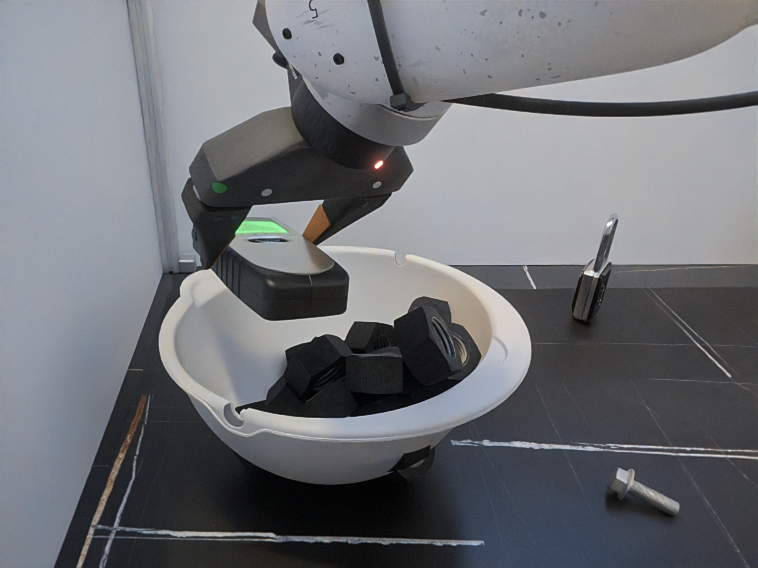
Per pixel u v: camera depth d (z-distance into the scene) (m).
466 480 0.507
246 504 0.472
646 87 0.758
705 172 0.829
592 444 0.555
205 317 0.512
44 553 0.402
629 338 0.715
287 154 0.303
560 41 0.168
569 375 0.644
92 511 0.459
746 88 0.776
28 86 0.383
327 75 0.217
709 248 0.893
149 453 0.511
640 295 0.808
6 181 0.351
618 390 0.627
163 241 0.755
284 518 0.463
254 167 0.302
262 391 0.544
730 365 0.680
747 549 0.468
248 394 0.532
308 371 0.449
